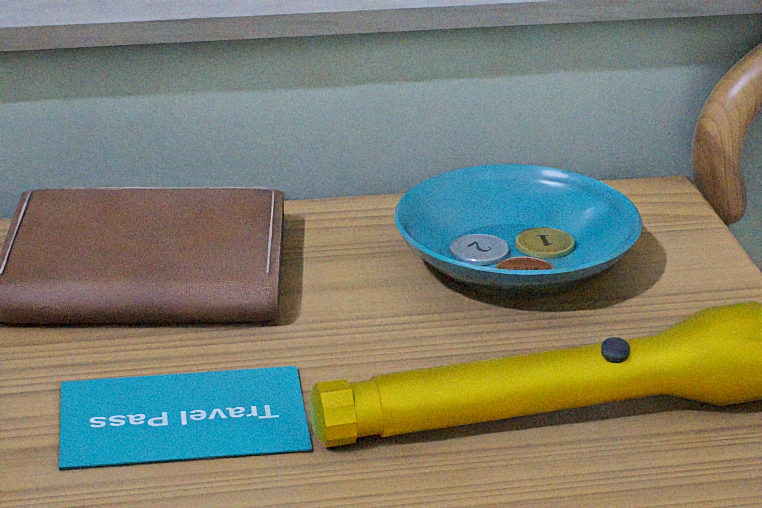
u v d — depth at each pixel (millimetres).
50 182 788
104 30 743
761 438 617
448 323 686
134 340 673
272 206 735
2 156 779
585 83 808
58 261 691
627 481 593
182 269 686
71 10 733
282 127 794
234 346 670
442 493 586
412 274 722
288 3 747
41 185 788
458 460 603
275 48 776
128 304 673
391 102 797
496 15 770
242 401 632
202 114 785
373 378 610
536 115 812
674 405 635
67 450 604
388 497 584
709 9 787
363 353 666
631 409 633
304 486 589
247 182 804
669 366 619
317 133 798
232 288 676
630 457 606
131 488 587
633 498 584
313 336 677
